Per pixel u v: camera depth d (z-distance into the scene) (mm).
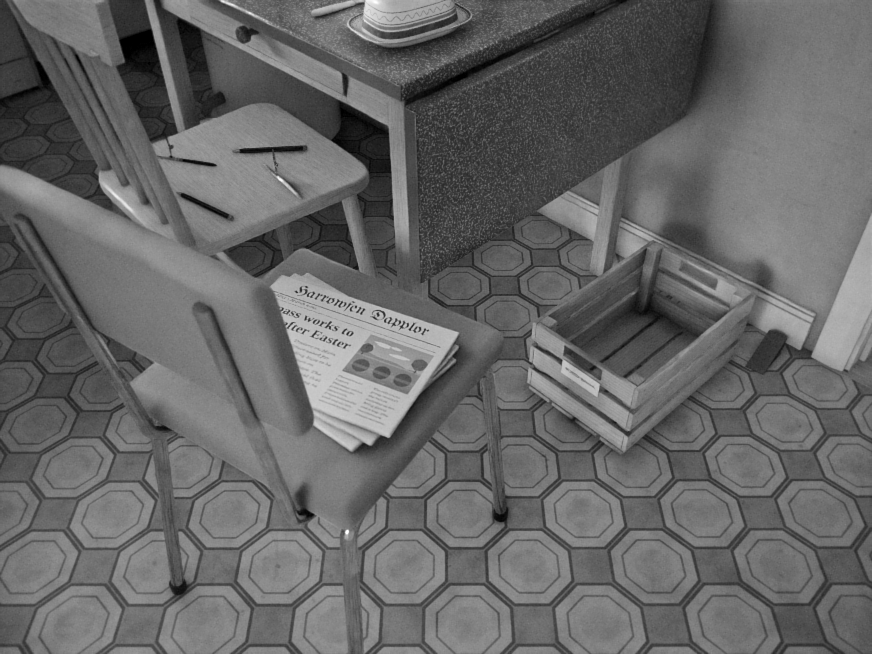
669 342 1802
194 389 1071
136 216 1379
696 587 1372
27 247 847
